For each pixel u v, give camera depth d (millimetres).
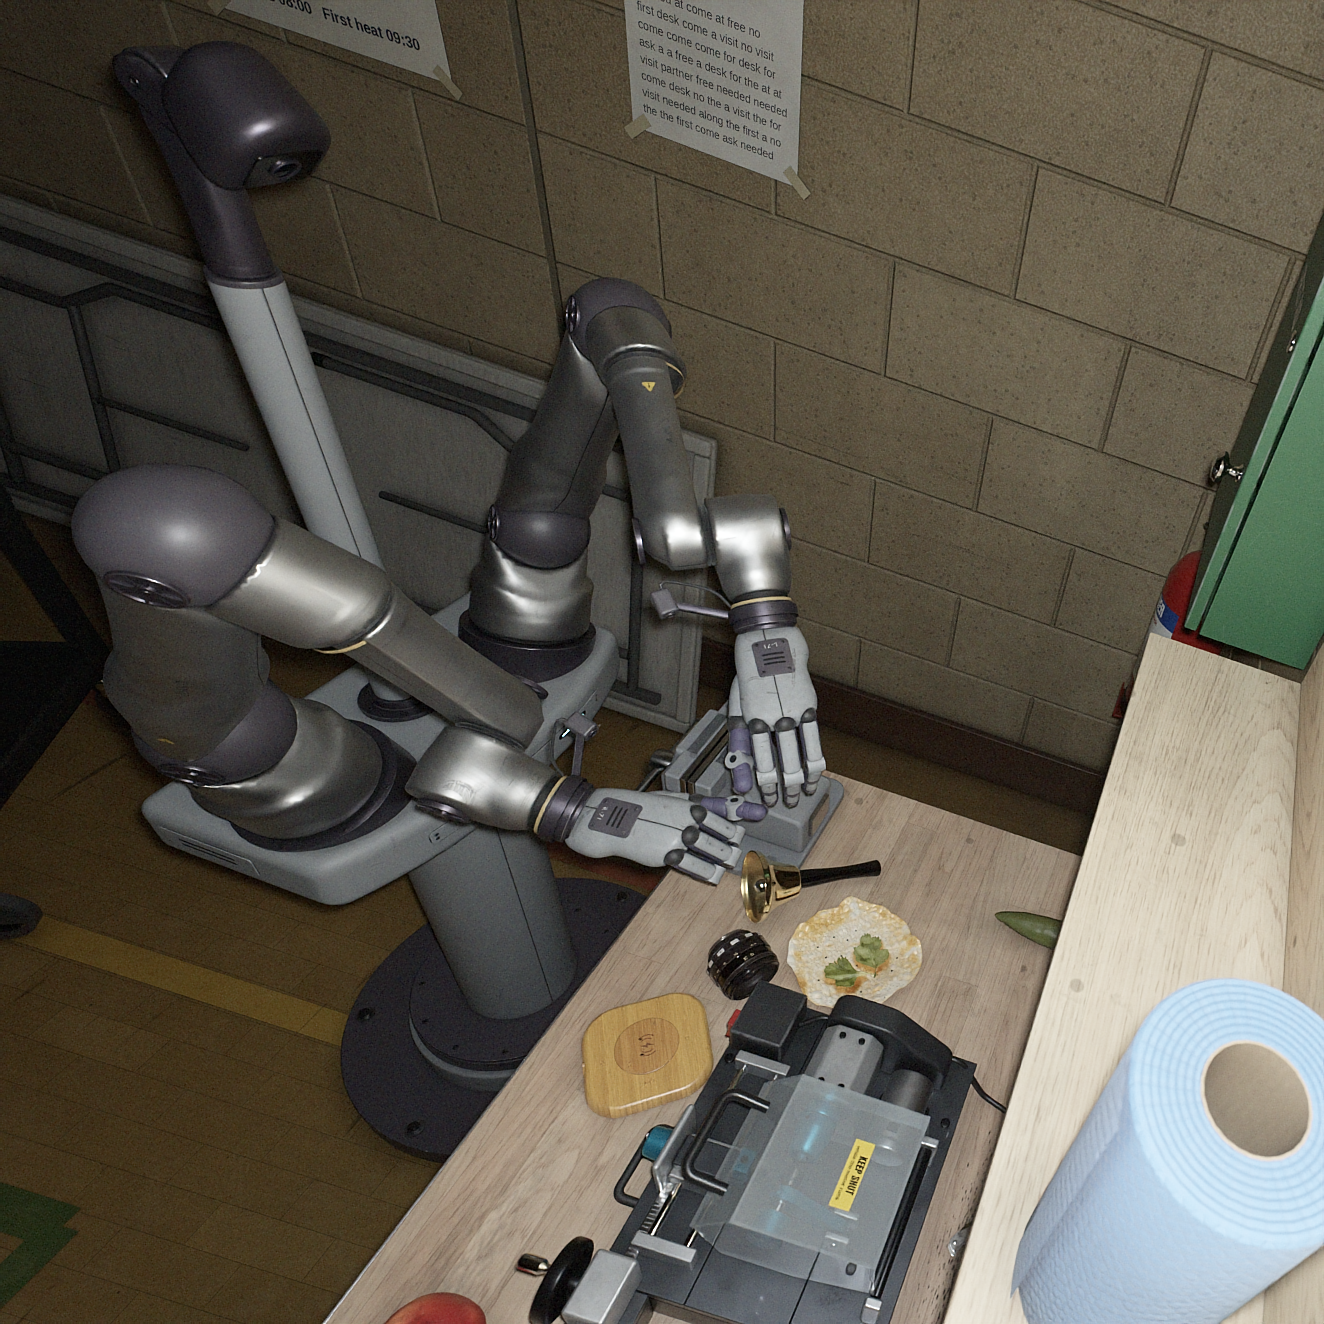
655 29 1416
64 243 1838
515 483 1079
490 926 1325
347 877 971
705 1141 677
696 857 855
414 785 776
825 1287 714
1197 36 1290
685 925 958
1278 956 662
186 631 634
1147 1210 317
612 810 837
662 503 829
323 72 1559
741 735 842
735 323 1705
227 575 593
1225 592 980
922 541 1937
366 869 984
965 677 2162
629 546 1986
